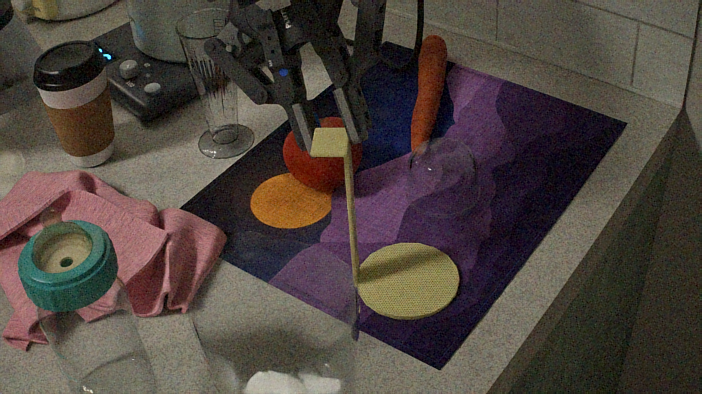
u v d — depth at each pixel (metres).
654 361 1.030
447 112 0.820
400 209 0.724
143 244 0.668
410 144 0.787
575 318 0.730
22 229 0.691
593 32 0.826
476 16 0.902
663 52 0.789
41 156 0.813
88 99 0.741
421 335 0.624
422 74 0.831
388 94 0.847
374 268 0.671
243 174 0.770
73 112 0.741
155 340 0.635
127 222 0.681
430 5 0.931
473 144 0.782
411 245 0.687
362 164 0.770
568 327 0.721
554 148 0.771
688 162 0.845
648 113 0.806
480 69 0.874
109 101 0.770
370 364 0.609
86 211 0.687
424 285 0.655
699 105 0.800
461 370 0.600
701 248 0.893
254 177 0.766
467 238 0.694
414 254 0.679
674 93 0.806
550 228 0.698
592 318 0.791
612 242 0.747
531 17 0.861
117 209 0.685
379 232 0.705
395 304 0.642
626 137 0.780
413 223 0.711
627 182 0.734
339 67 0.576
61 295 0.494
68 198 0.692
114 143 0.819
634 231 0.814
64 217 0.687
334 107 0.836
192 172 0.779
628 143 0.773
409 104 0.833
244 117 0.836
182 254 0.674
